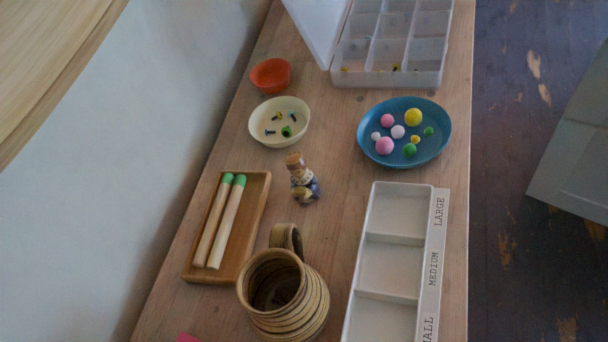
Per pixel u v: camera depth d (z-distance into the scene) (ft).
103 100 1.542
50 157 1.357
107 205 1.592
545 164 4.171
